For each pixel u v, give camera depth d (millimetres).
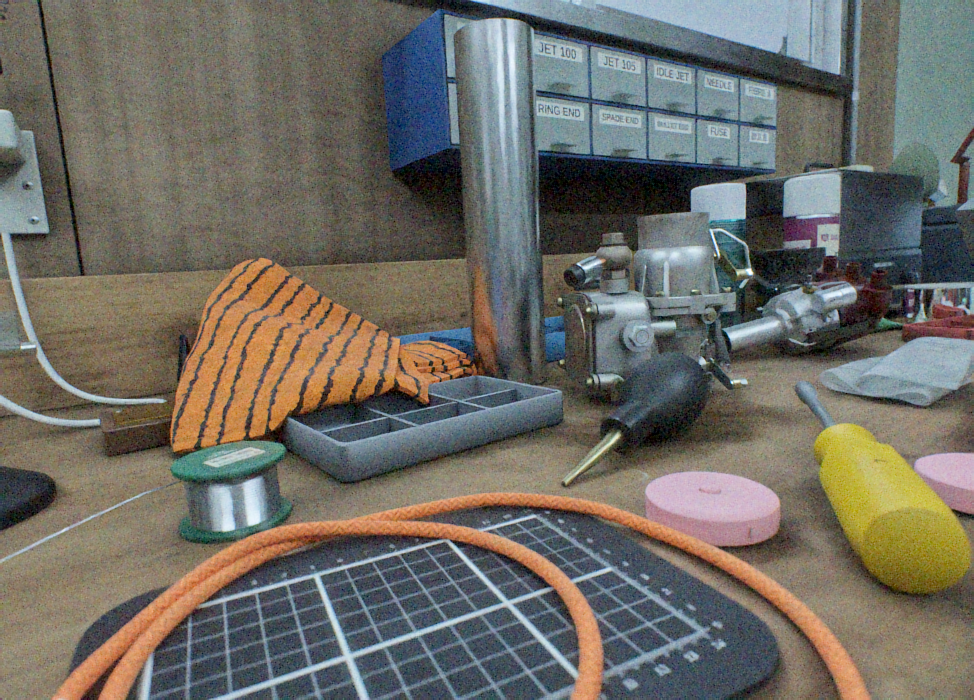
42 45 519
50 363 527
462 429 339
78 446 402
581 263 401
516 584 191
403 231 729
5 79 507
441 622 173
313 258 670
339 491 291
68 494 309
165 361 578
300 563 213
